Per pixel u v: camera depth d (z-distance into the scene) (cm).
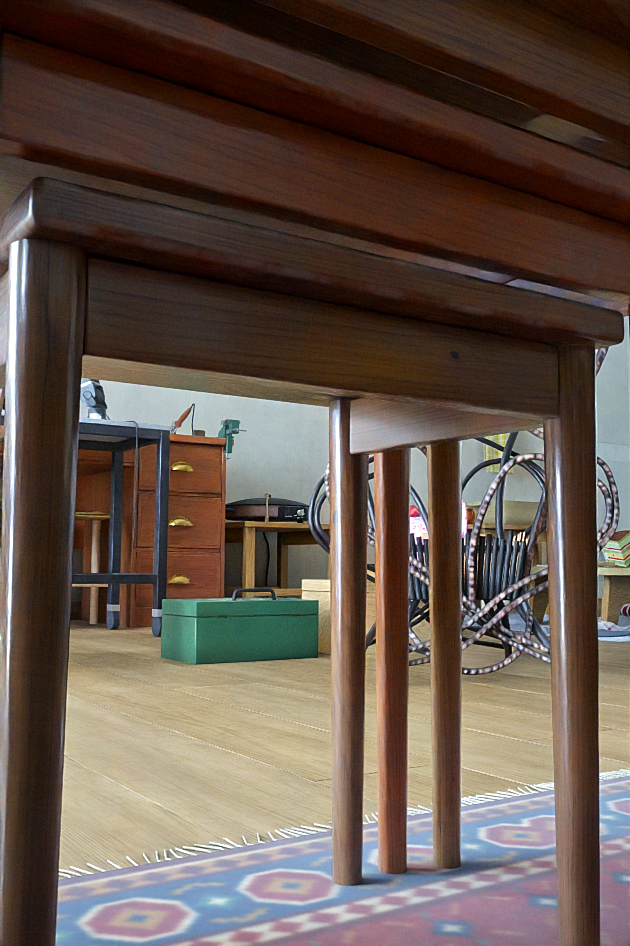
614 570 368.1
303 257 41.4
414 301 45.1
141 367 40.4
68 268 36.9
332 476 71.8
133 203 37.1
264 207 40.6
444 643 74.2
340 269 42.4
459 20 41.5
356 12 38.3
